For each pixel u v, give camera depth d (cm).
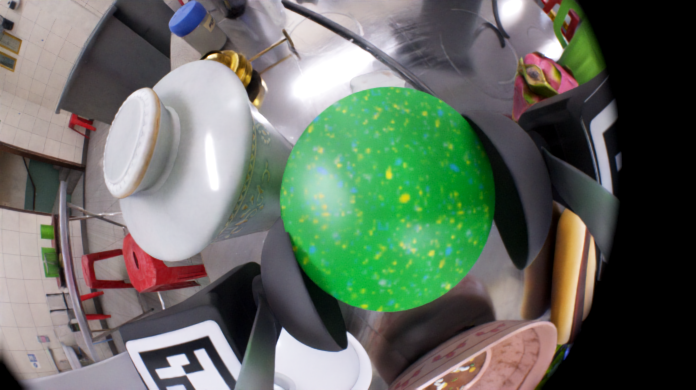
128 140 6.4
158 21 60.0
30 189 176.2
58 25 98.2
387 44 14.3
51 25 89.8
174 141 7.7
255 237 15.5
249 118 7.4
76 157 220.4
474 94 10.7
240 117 7.2
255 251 15.3
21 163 163.5
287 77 17.4
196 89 8.2
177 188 7.3
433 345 8.3
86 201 211.7
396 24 14.3
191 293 105.2
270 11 20.6
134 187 6.3
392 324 10.2
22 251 86.2
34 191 181.8
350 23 16.1
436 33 12.6
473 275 8.6
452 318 8.4
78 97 47.4
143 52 55.1
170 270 67.1
